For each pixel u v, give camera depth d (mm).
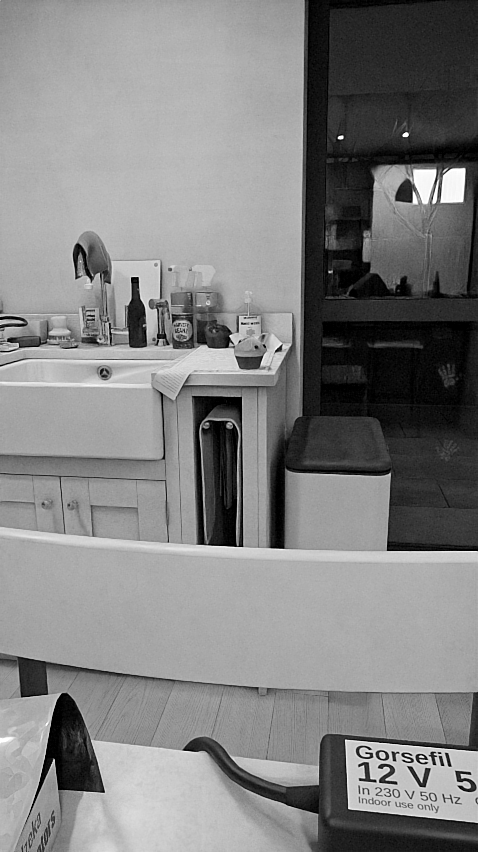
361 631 375
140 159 2026
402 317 2228
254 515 1579
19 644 423
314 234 2205
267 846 255
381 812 235
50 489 1656
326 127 2132
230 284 2081
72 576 397
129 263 2110
